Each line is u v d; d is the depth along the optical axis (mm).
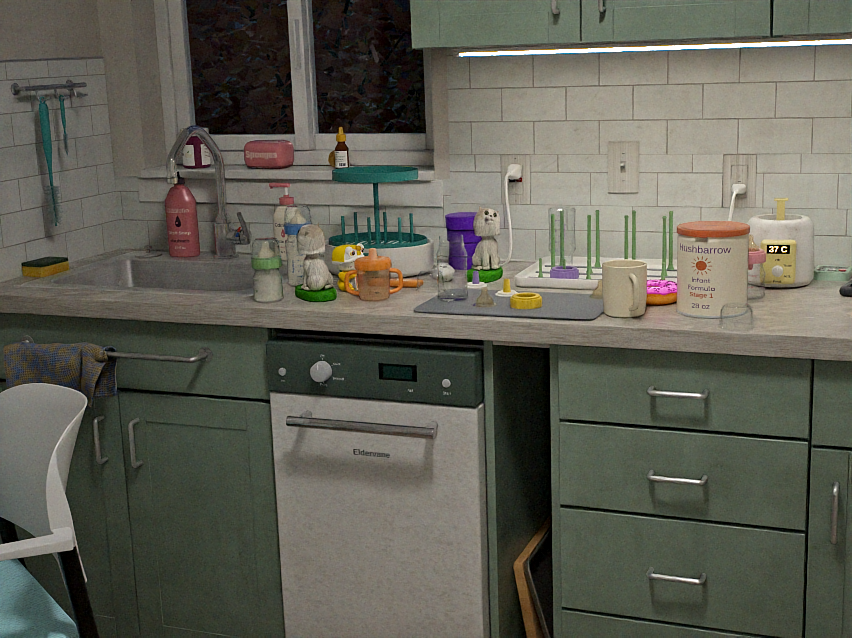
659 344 2177
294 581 2576
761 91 2593
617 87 2699
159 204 3193
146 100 3180
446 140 2874
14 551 1986
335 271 2748
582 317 2250
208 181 3117
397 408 2399
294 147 3141
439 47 2494
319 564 2544
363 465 2455
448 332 2320
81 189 3099
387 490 2447
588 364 2258
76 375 2611
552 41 2407
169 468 2654
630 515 2294
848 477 2129
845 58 2520
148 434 2654
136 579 2750
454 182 2885
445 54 2829
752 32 2270
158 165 3244
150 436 2654
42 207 2963
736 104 2617
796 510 2177
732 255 2208
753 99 2602
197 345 2560
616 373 2242
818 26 2227
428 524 2430
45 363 2630
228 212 3123
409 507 2437
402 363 2369
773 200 2632
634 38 2349
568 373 2275
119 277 3066
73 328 2666
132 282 3085
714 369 2175
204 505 2641
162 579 2726
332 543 2521
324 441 2475
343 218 2768
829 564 2174
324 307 2442
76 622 2117
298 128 3125
